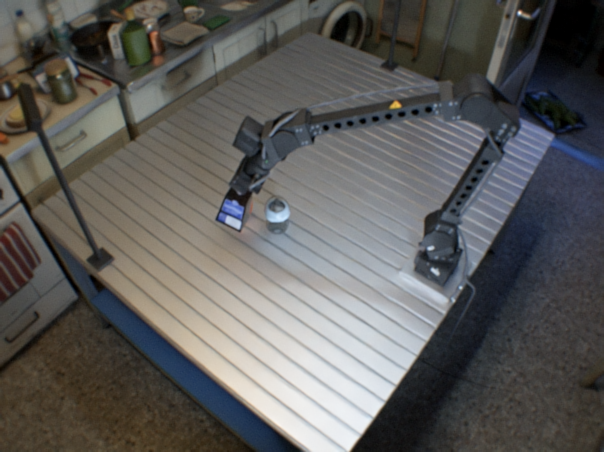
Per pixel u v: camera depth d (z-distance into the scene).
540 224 2.385
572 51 3.465
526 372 1.856
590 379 1.743
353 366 1.129
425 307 1.235
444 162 1.603
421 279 1.273
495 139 0.935
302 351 1.154
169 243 1.367
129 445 1.662
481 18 2.502
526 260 2.233
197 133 1.692
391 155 1.626
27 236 1.638
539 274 2.178
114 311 1.771
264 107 1.794
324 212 1.449
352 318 1.214
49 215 1.435
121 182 1.530
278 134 1.002
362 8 2.712
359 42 2.889
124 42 1.677
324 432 1.024
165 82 1.828
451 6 2.567
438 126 1.733
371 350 1.156
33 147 1.487
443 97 0.881
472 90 0.853
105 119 1.719
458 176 1.559
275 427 1.043
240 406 1.544
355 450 1.669
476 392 1.807
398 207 1.467
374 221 1.428
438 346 1.943
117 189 1.512
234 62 2.110
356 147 1.647
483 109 0.860
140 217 1.431
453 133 1.708
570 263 2.219
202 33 1.888
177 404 1.775
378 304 1.242
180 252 1.347
